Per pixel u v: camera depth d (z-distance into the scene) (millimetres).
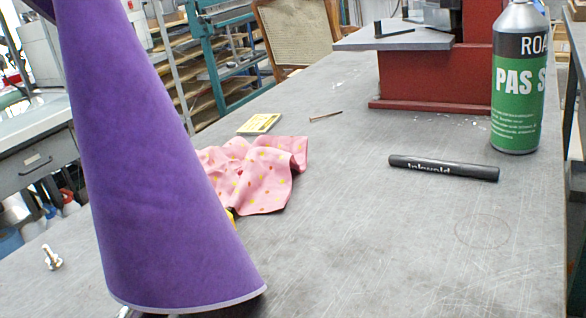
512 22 409
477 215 384
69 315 344
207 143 678
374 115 664
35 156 1290
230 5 2611
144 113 224
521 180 421
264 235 419
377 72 888
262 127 680
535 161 450
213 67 2559
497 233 354
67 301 362
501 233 352
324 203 455
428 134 567
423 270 332
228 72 2700
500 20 425
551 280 289
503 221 367
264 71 3646
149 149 226
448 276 320
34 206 1933
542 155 458
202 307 252
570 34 980
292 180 515
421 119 618
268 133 671
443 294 303
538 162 446
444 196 424
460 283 310
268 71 3621
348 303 315
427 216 399
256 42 6574
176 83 2016
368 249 371
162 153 233
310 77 939
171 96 2862
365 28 757
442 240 362
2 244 1336
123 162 218
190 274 246
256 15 2319
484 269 317
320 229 412
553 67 741
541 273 298
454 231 370
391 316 294
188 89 2954
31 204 1918
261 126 685
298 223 428
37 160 1299
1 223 1885
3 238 1358
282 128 680
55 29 1437
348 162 533
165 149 235
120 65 212
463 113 607
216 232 265
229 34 2551
